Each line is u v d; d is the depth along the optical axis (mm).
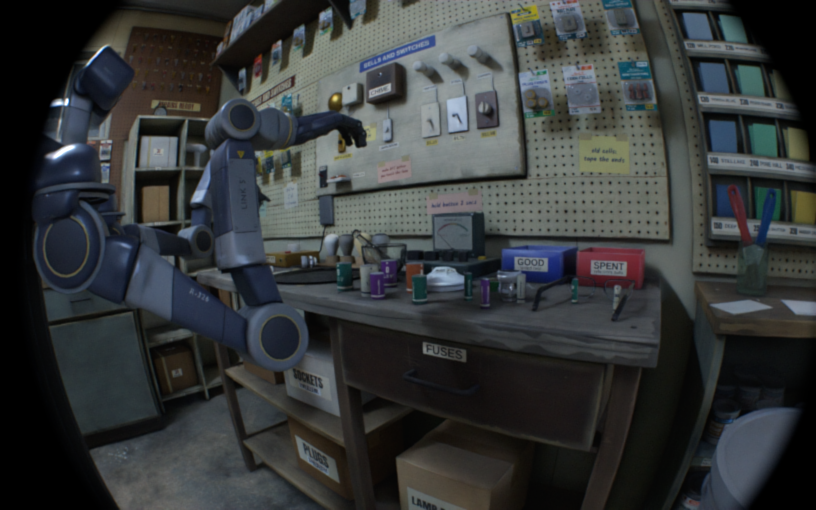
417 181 1181
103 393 1180
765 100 493
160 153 1642
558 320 494
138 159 1540
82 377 1087
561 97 883
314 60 1466
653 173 770
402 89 1164
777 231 538
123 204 1705
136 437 1323
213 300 383
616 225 850
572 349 436
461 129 1055
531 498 953
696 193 708
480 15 974
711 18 525
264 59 1696
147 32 1528
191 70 1923
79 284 248
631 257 670
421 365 601
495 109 981
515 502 830
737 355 650
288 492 1193
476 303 628
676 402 785
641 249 793
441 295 708
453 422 979
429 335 568
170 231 1965
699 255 723
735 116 580
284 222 1690
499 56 949
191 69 1921
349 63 1333
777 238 541
